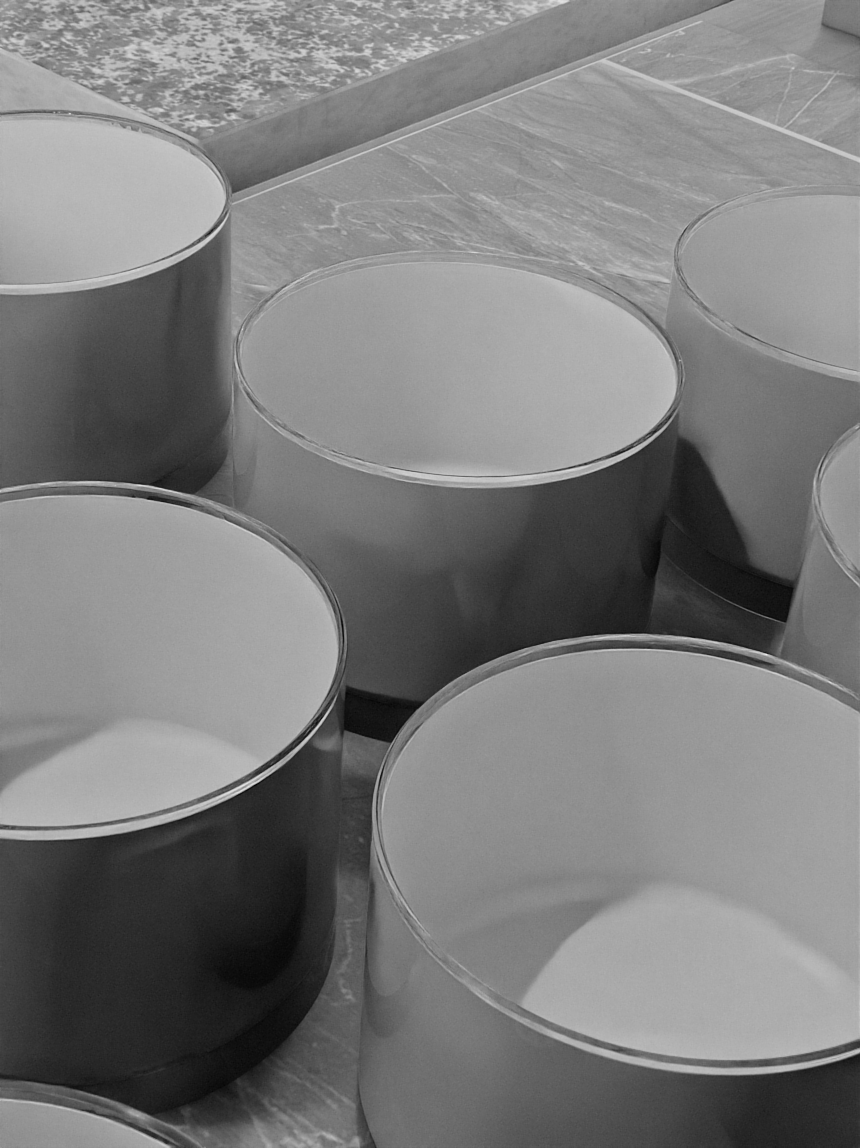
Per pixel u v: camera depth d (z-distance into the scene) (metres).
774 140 0.700
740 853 0.376
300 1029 0.368
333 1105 0.355
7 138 0.528
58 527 0.391
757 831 0.372
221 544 0.386
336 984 0.378
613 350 0.465
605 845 0.382
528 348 0.481
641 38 0.780
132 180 0.532
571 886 0.386
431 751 0.344
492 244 0.626
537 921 0.380
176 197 0.526
